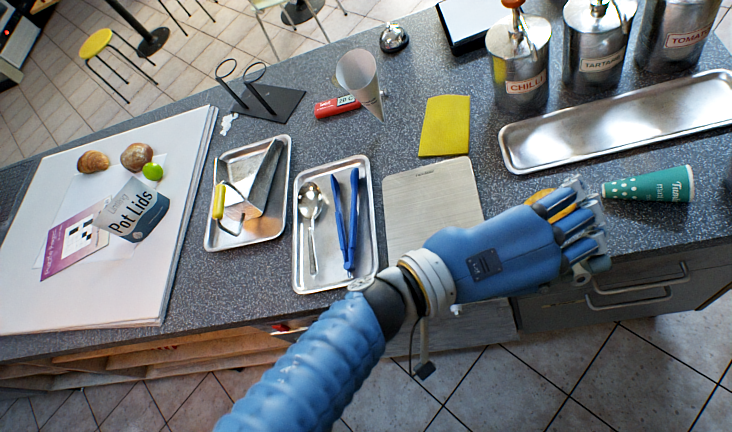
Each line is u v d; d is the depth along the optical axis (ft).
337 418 1.245
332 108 3.511
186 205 3.674
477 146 2.911
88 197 4.273
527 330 4.019
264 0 7.767
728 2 5.905
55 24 15.857
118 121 10.601
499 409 4.606
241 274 3.142
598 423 4.225
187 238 3.535
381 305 1.533
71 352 3.531
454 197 2.724
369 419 5.053
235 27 10.638
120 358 5.092
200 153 3.952
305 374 1.197
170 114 4.537
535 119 2.797
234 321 2.967
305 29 9.433
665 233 2.222
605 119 2.648
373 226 2.845
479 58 3.284
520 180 2.674
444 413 4.787
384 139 3.248
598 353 4.515
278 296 2.930
